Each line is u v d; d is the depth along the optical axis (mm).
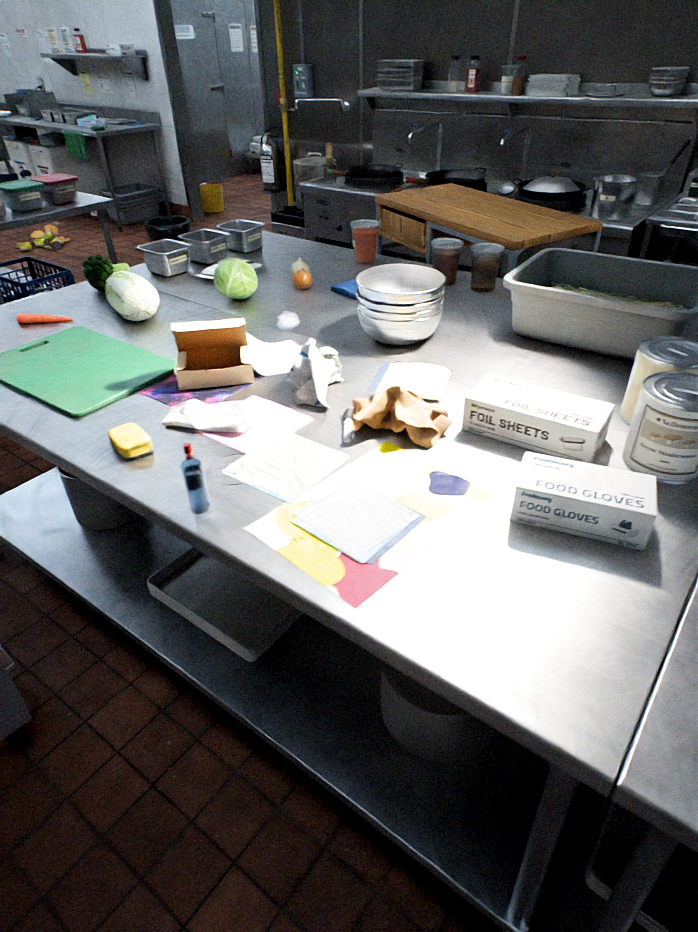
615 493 1118
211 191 6903
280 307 2137
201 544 1176
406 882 1503
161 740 1809
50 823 1634
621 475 1162
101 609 1894
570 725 843
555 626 980
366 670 1693
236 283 2113
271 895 1487
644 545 1107
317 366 1551
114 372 1717
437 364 1752
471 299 2163
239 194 7795
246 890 1497
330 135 5202
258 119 8785
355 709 1598
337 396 1610
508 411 1367
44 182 3333
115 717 1873
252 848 1570
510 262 2512
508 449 1392
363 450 1400
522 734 848
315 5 4766
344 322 2017
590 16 3772
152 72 6078
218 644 1775
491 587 1050
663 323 1611
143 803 1666
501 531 1166
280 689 1650
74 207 3382
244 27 8130
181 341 1671
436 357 1789
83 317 2086
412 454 1381
